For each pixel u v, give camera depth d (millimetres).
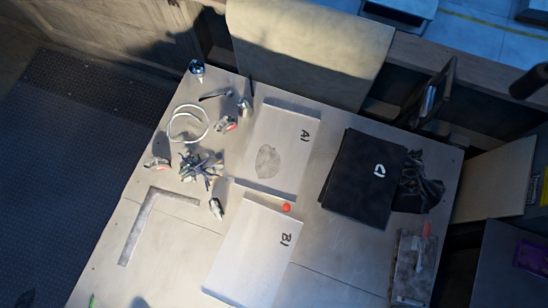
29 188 2387
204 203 1347
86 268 1277
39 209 2343
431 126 1944
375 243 1302
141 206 1341
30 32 2767
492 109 1719
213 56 2079
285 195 1356
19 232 2298
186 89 1495
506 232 1363
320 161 1398
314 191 1361
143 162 1314
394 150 1345
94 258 1287
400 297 1165
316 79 1757
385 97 1959
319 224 1323
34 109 2564
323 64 1620
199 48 1966
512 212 1349
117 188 2386
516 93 907
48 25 2507
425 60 1456
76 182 2399
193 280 1264
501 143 1913
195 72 1480
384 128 1441
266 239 1305
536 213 1245
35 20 2460
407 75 1719
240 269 1274
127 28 2082
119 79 2638
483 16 6675
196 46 1958
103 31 2302
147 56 2409
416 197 1351
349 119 1453
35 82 2631
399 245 1240
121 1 1895
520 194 1345
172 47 2096
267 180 1374
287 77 1836
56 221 2319
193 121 1451
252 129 1440
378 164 1327
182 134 1433
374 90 1935
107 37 2363
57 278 2212
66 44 2655
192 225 1323
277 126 1443
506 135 1873
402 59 1458
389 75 1769
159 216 1333
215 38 2039
